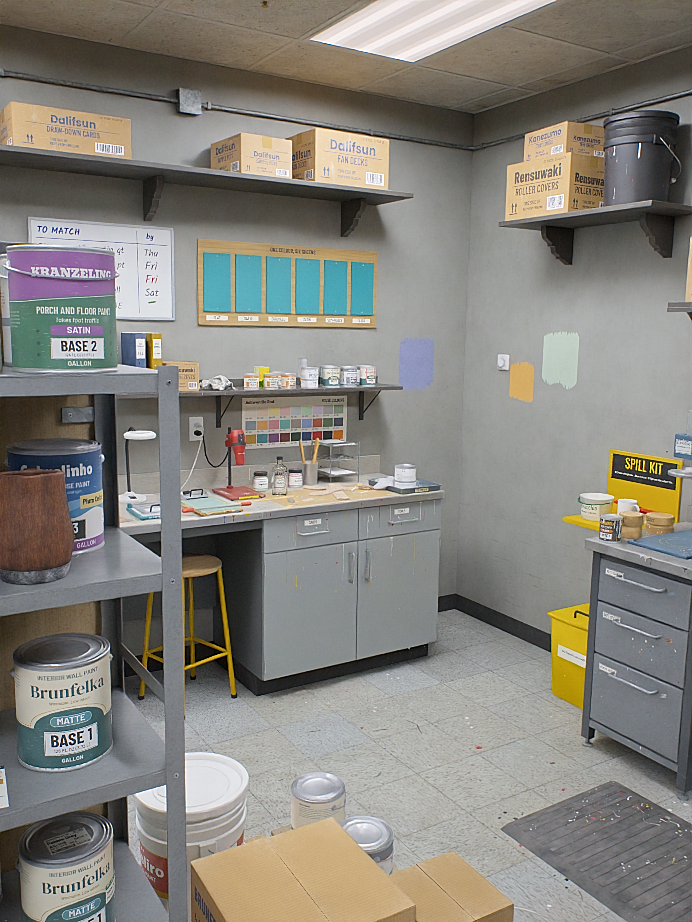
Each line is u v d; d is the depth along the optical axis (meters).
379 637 4.122
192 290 3.971
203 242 3.953
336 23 3.322
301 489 4.160
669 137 3.445
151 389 1.372
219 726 3.590
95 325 1.324
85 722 1.475
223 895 1.710
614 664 3.298
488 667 4.263
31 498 1.326
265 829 2.861
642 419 3.863
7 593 1.307
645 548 3.207
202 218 3.945
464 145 4.657
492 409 4.729
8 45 3.411
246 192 4.042
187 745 3.424
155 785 1.480
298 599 3.840
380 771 3.247
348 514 3.918
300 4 3.146
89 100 3.605
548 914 2.466
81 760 1.480
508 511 4.677
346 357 4.474
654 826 2.894
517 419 4.563
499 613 4.797
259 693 3.889
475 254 4.756
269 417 4.282
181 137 3.837
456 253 4.758
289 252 4.195
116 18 3.317
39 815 1.377
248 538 3.834
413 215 4.567
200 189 3.920
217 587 4.193
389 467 4.730
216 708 3.759
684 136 3.574
